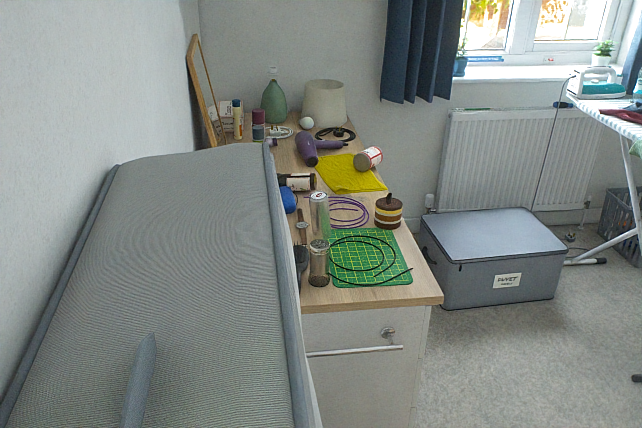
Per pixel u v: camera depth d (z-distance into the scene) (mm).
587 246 3063
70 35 583
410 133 2856
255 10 2455
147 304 442
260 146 711
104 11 736
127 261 498
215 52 2521
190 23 2002
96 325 423
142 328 417
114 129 758
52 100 519
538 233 2618
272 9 2462
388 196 1718
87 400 359
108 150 719
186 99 1728
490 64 2939
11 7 436
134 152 886
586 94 2548
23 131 447
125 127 828
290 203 1781
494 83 2782
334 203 1860
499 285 2523
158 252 508
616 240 2516
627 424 2004
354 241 1650
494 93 2809
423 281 1488
